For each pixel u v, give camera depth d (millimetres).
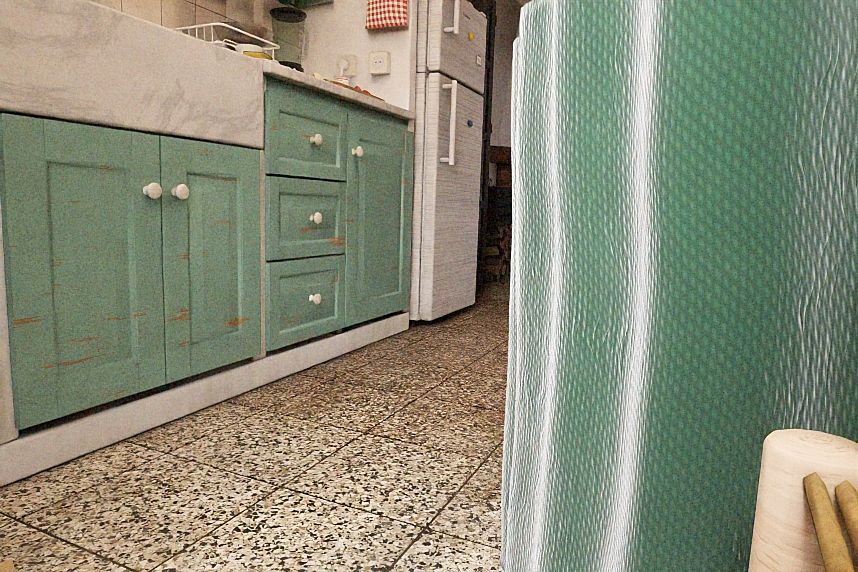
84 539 912
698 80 351
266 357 1719
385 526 982
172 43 1295
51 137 1070
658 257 378
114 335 1225
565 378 501
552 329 563
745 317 359
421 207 2516
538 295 591
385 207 2241
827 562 149
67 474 1123
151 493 1064
